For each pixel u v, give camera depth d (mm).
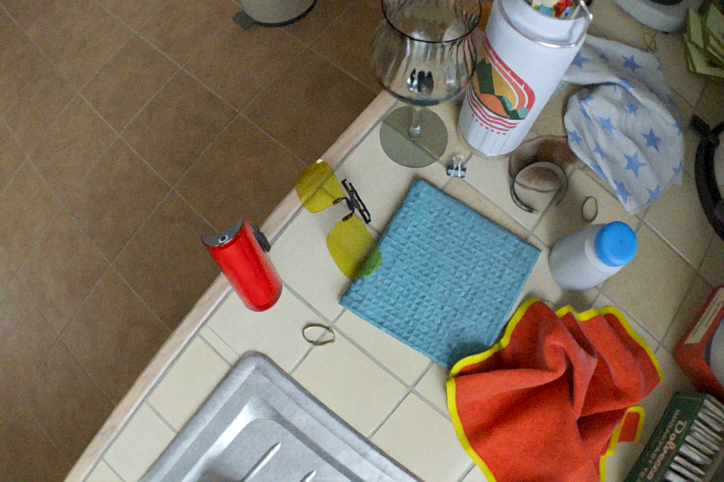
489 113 412
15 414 1277
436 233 476
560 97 523
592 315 425
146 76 1572
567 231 485
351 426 442
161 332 1357
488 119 422
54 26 1667
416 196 481
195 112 1528
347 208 495
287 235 488
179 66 1578
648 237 483
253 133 1504
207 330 465
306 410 444
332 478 433
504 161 504
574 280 438
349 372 455
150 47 1604
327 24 1603
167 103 1540
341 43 1581
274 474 434
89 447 432
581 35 279
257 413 446
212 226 1435
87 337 1350
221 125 1514
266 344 462
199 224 1435
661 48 544
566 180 484
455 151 507
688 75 535
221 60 1576
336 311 469
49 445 1255
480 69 378
